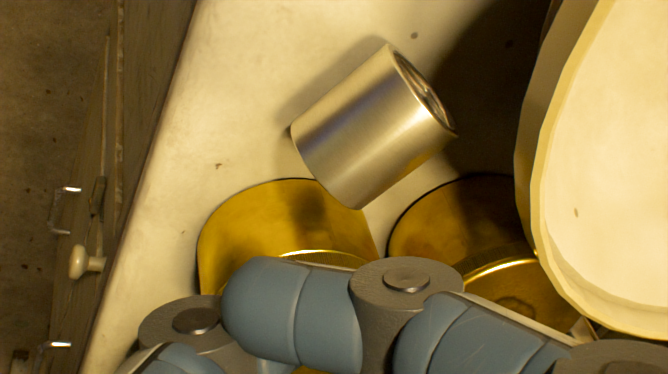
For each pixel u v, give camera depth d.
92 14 1.112
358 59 0.250
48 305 1.541
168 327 0.110
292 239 0.256
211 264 0.269
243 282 0.105
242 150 0.267
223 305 0.107
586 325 0.356
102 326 0.324
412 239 0.297
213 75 0.242
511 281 0.273
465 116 0.278
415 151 0.230
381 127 0.225
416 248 0.293
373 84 0.227
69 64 1.162
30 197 1.332
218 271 0.262
